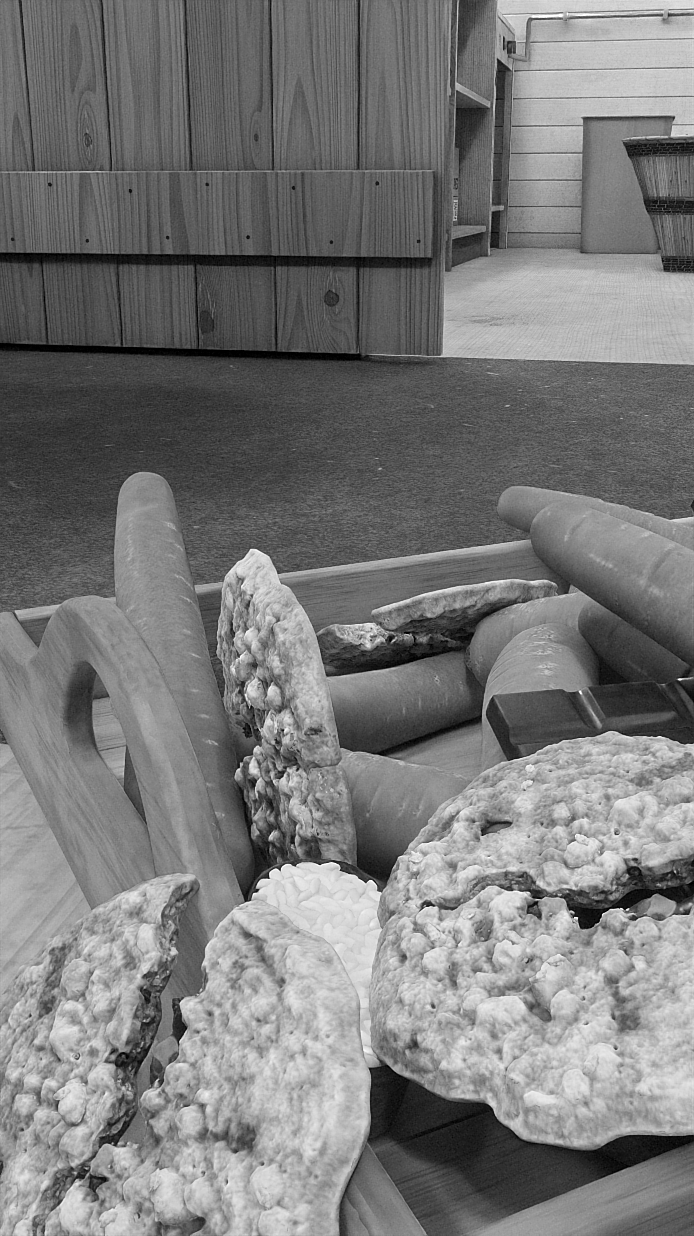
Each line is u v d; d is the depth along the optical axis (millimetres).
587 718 320
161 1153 214
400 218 1458
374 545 745
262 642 300
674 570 322
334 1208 197
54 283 1600
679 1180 203
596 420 1153
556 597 426
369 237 1474
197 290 1562
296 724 289
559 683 348
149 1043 238
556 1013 223
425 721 447
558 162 4550
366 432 1094
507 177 4537
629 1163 232
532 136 4541
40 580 678
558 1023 222
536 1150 263
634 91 4415
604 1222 195
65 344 1624
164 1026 300
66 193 1540
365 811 355
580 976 229
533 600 435
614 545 333
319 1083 204
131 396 1285
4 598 648
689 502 849
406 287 1500
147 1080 296
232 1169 204
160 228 1527
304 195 1475
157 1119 218
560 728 315
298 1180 198
